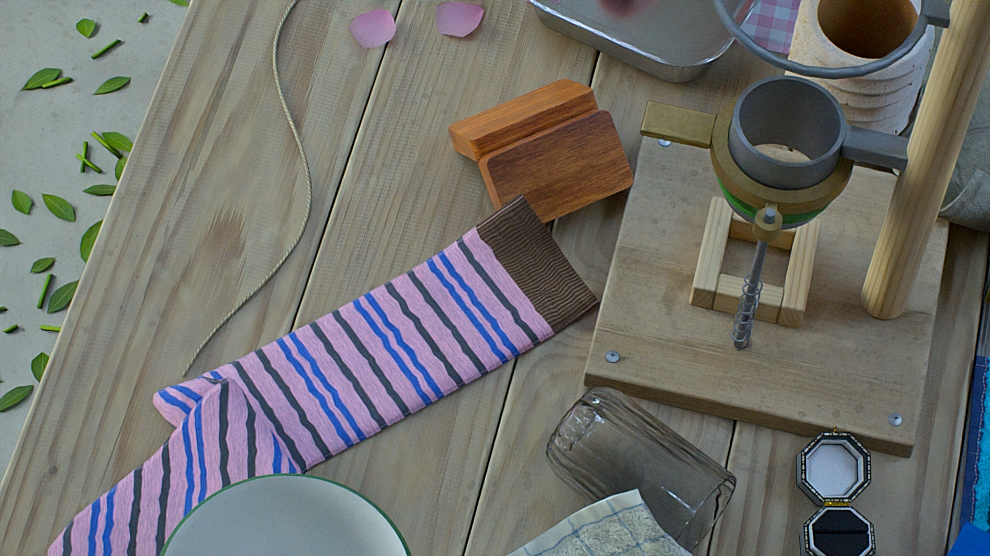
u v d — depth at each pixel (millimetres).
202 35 1579
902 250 1387
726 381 1426
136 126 2642
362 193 1513
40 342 2485
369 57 1573
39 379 2457
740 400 1419
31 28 2714
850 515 1375
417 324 1454
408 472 1405
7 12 2726
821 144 1377
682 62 1529
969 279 1493
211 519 1321
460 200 1513
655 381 1424
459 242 1482
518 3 1603
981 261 1501
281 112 1546
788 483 1409
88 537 1366
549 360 1450
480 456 1412
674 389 1421
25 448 1404
